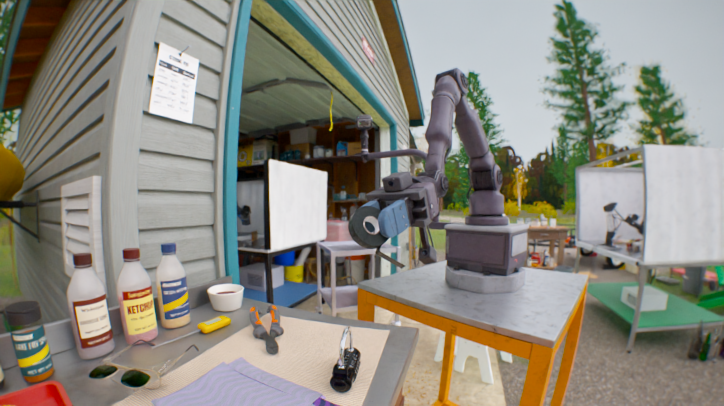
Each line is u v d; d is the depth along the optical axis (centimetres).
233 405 27.8
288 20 118.1
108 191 47.9
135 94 51.8
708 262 109.5
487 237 66.5
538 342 38.2
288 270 349.0
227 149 80.3
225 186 80.4
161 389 29.6
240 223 365.1
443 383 109.5
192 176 71.3
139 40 50.1
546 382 36.8
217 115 78.5
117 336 42.2
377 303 72.9
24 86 178.8
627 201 232.0
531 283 68.2
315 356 43.8
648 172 131.2
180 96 64.9
